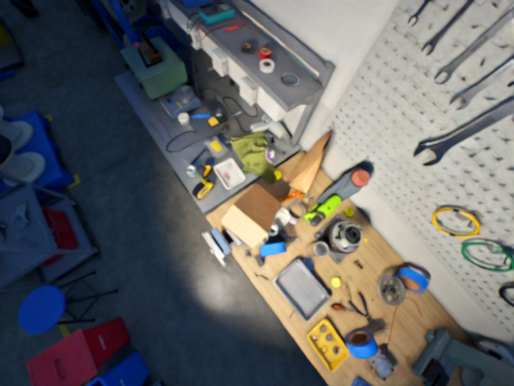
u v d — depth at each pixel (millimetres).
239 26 784
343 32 567
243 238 731
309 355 767
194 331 1448
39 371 937
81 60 2348
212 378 1349
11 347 1275
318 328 804
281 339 1485
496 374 588
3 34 2239
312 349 776
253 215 703
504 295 583
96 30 2589
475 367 655
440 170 550
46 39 2442
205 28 766
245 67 705
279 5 685
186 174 1002
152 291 1518
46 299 1056
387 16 456
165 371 1335
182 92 1074
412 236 816
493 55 341
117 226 1668
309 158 863
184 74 1136
